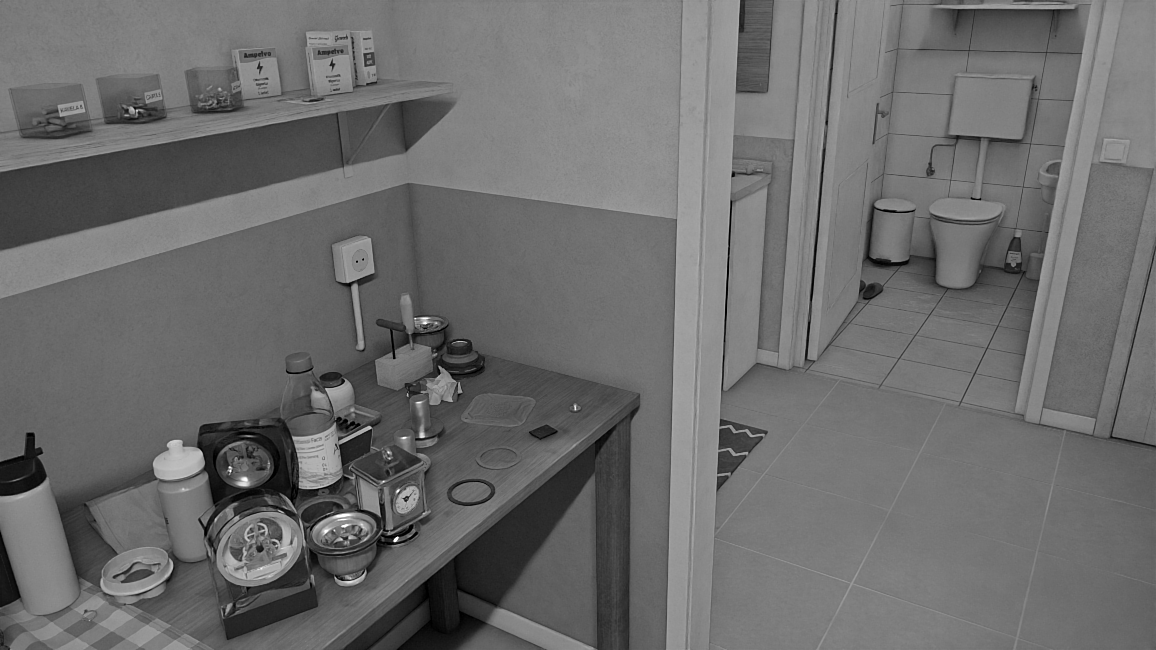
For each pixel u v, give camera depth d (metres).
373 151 1.994
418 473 1.387
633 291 1.865
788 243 3.838
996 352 4.184
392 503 1.358
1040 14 4.831
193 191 1.627
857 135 4.097
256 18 1.672
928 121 5.317
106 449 1.575
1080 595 2.556
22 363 1.423
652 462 1.988
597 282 1.907
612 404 1.856
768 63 3.628
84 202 1.460
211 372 1.734
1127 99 3.020
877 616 2.488
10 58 1.325
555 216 1.910
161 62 1.528
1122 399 3.338
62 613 1.267
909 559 2.726
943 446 3.368
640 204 1.786
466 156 1.989
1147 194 3.079
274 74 1.680
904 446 3.373
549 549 2.265
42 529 1.224
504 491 1.549
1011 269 5.252
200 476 1.343
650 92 1.693
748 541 2.826
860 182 4.354
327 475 1.504
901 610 2.509
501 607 2.446
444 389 1.885
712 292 1.817
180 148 1.589
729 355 3.792
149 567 1.357
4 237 1.365
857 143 4.127
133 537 1.424
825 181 3.808
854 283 4.670
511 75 1.852
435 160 2.042
